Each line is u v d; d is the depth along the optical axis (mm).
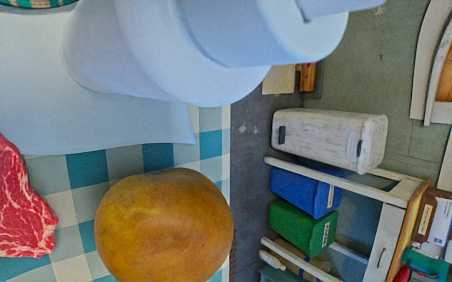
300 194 1520
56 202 156
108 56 73
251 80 78
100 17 64
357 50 1438
